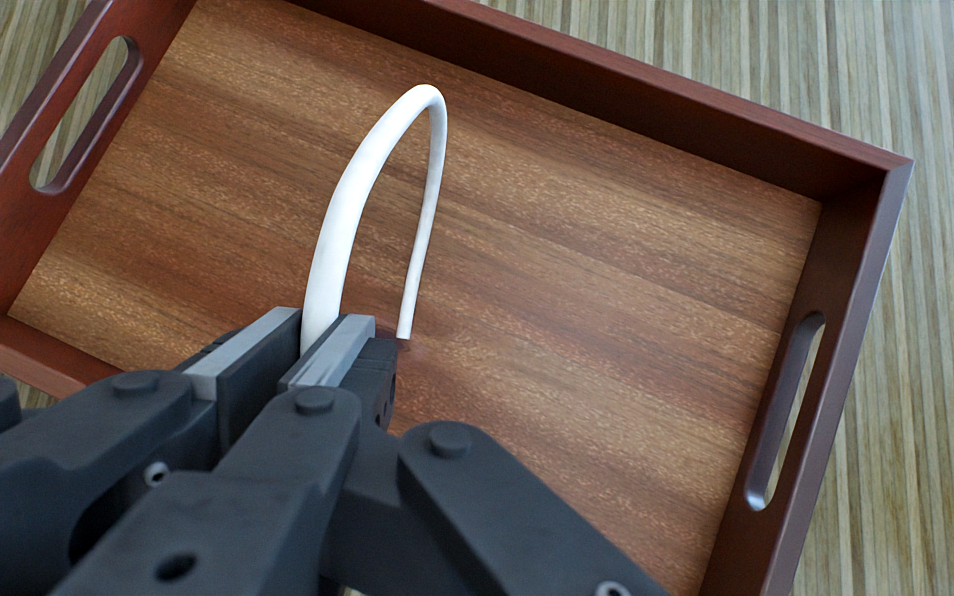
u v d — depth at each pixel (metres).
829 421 0.193
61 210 0.258
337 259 0.097
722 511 0.226
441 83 0.272
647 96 0.232
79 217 0.262
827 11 0.295
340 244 0.098
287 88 0.273
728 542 0.214
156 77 0.277
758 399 0.235
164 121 0.271
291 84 0.274
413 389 0.240
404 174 0.262
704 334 0.242
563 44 0.228
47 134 0.236
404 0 0.239
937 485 0.244
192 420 0.064
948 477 0.244
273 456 0.051
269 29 0.281
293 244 0.256
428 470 0.051
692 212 0.254
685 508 0.227
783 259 0.248
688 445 0.232
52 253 0.258
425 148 0.264
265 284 0.252
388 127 0.121
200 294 0.252
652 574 0.222
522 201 0.257
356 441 0.061
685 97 0.222
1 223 0.232
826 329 0.209
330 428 0.057
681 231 0.252
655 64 0.291
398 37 0.271
